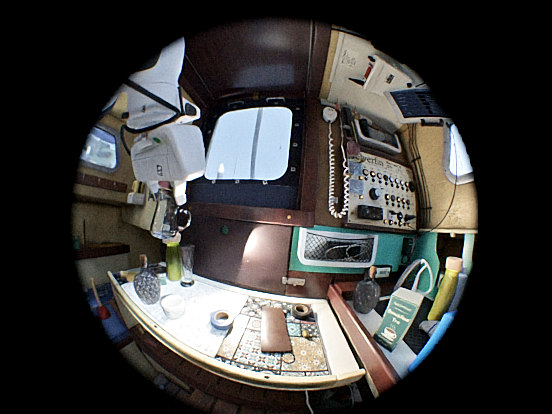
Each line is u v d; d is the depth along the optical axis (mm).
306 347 184
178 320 191
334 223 411
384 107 277
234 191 495
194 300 291
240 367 123
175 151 95
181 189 154
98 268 259
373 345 108
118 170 368
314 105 415
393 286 298
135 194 464
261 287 416
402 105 148
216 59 233
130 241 698
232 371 105
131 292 186
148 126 88
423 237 303
